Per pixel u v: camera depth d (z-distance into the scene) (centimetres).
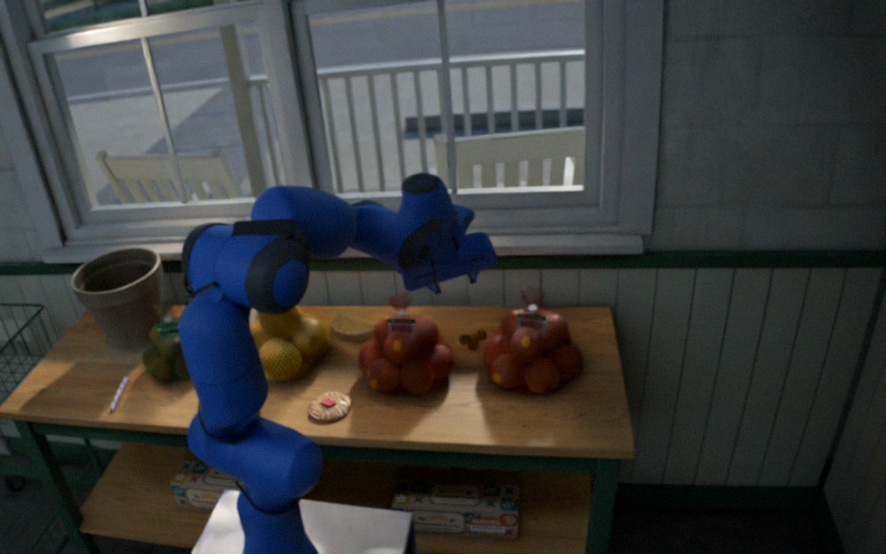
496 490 175.5
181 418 164.9
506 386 151.6
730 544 191.9
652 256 168.8
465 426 146.5
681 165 157.5
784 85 141.3
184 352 104.4
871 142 140.6
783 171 150.7
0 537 247.0
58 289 230.2
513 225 179.5
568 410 144.8
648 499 208.8
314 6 168.6
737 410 184.8
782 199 154.0
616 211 169.9
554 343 150.5
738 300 168.9
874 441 156.7
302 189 108.5
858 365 168.3
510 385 150.0
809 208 152.9
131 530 198.4
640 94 151.2
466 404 152.4
